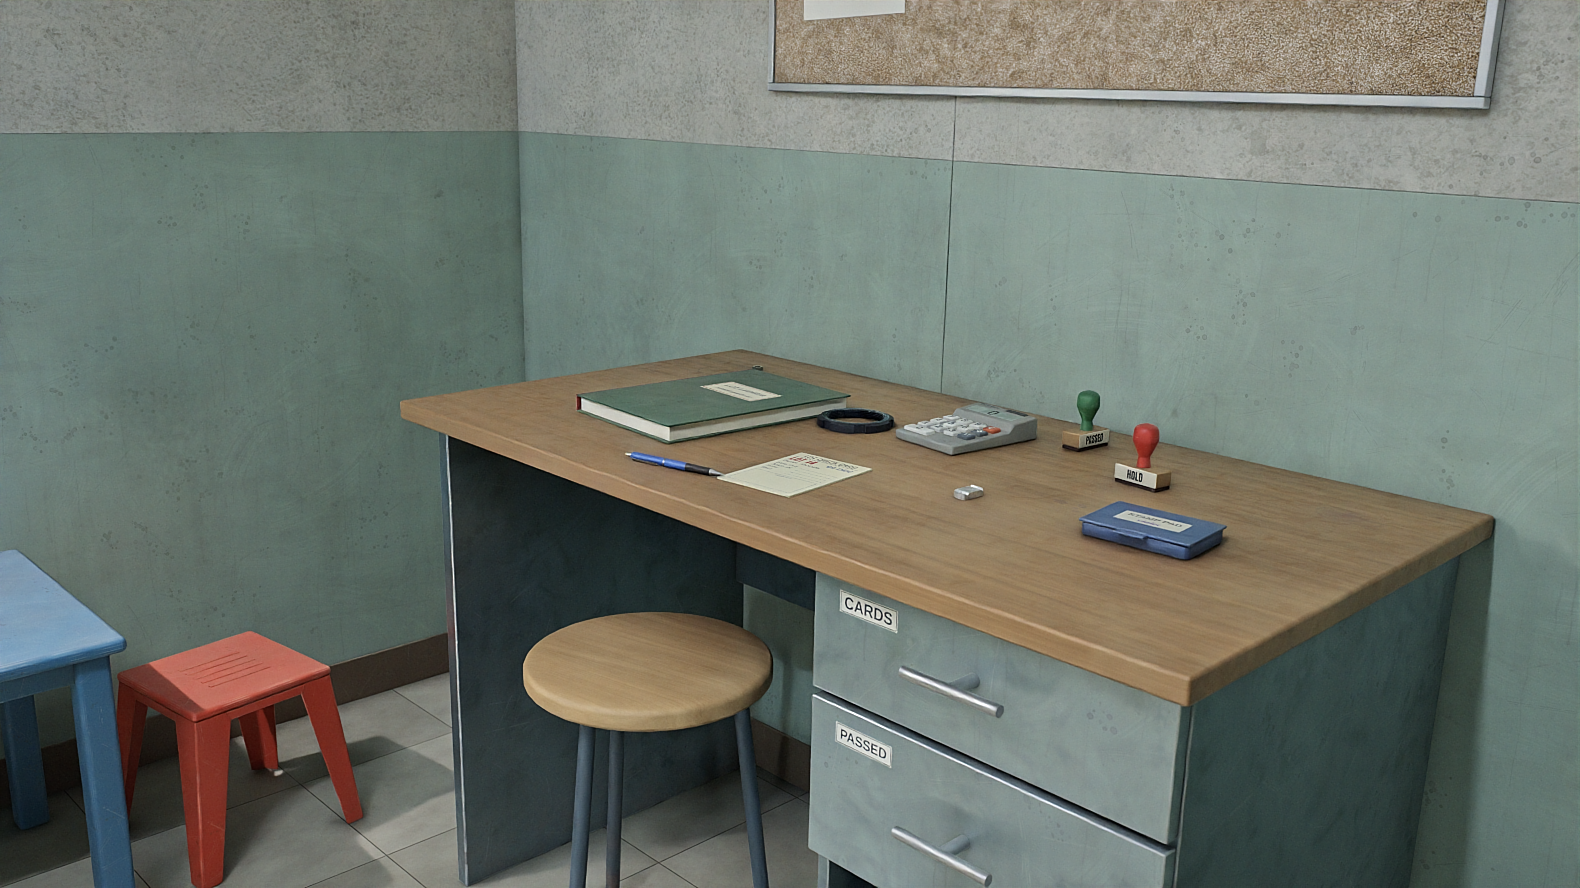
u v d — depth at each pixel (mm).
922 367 1997
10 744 2123
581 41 2456
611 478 1519
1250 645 1088
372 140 2442
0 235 2058
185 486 2329
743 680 1678
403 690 2688
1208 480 1552
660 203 2370
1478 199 1412
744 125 2186
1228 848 1180
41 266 2106
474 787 2009
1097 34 1685
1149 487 1503
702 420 1678
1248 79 1555
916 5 1880
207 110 2233
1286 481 1555
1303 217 1549
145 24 2142
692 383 1882
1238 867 1203
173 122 2200
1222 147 1606
